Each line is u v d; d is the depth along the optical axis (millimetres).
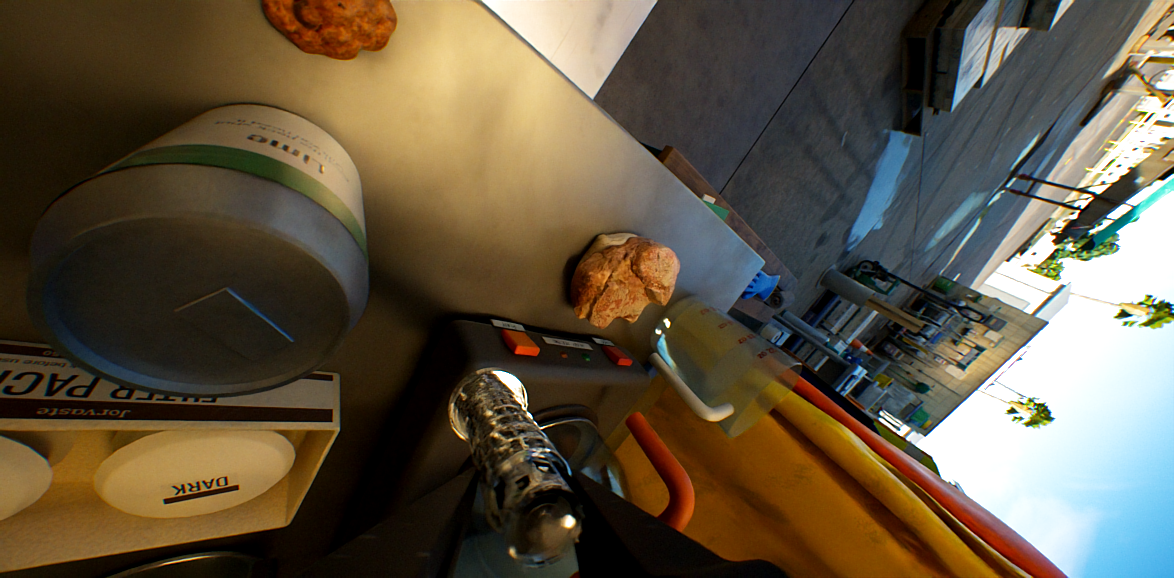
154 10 112
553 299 305
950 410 8588
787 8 1300
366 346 233
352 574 52
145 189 66
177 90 125
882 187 2927
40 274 58
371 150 172
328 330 96
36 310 60
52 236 61
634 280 287
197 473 169
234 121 106
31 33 102
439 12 155
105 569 218
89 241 59
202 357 82
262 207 77
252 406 178
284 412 186
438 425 222
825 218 2628
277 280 82
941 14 1675
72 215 62
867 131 2209
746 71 1375
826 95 1751
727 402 336
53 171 119
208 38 122
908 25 1769
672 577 53
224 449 173
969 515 529
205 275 74
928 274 7586
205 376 85
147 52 116
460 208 215
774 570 54
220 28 123
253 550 282
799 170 2025
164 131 129
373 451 292
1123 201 5974
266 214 77
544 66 193
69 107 113
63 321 65
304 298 88
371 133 168
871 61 1793
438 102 176
